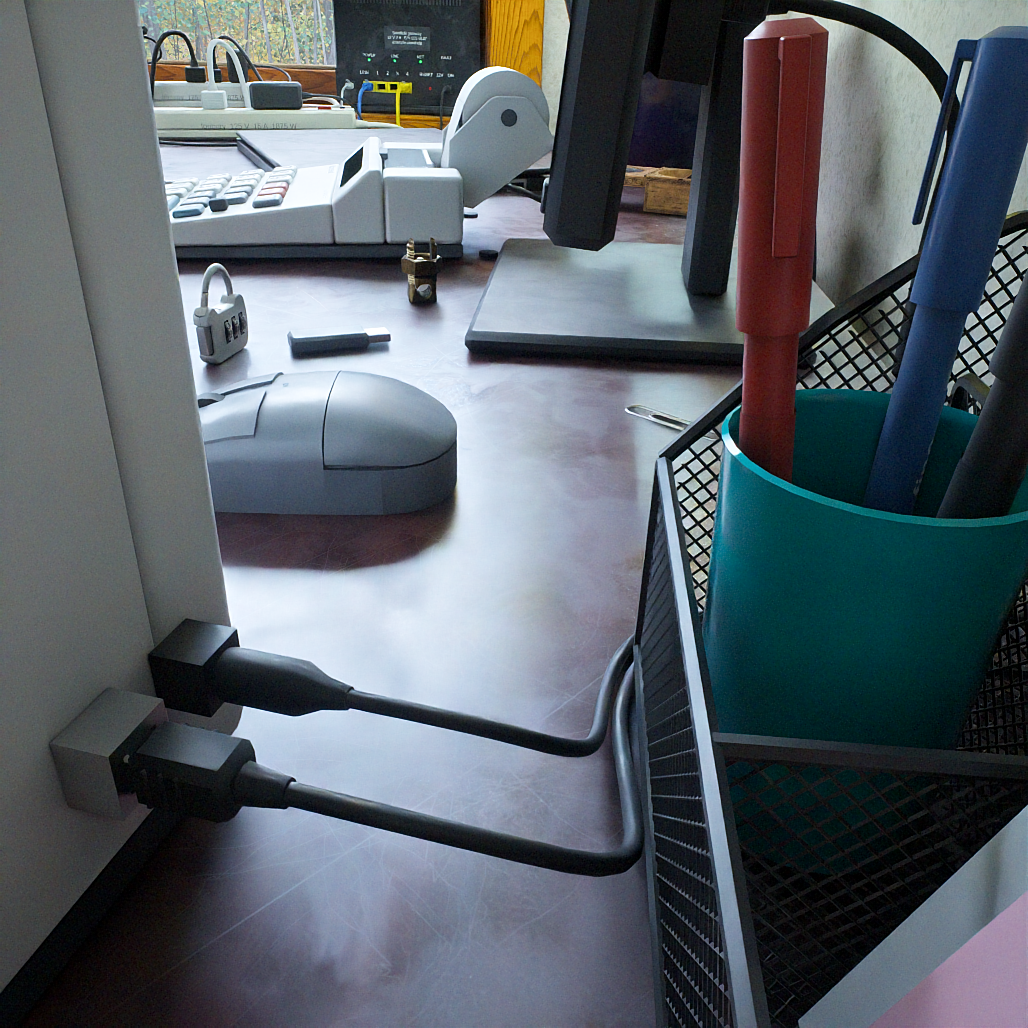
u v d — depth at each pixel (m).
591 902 0.181
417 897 0.181
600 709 0.220
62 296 0.138
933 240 0.162
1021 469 0.138
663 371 0.459
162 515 0.171
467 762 0.214
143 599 0.169
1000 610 0.151
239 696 0.172
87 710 0.157
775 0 0.391
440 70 1.398
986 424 0.137
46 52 0.129
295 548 0.298
